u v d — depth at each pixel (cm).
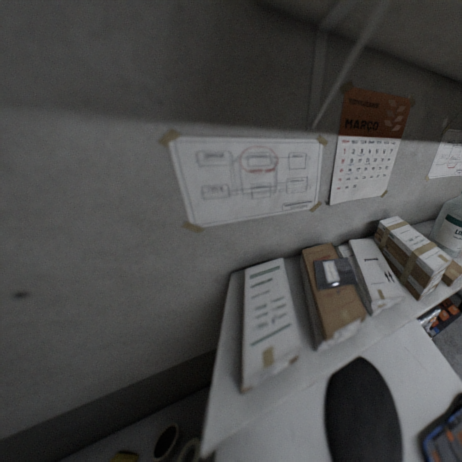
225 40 24.3
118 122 23.0
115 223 27.4
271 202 38.0
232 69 25.9
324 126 36.2
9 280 24.7
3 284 24.6
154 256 32.0
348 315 30.2
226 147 29.6
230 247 38.3
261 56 26.8
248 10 24.0
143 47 21.3
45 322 28.8
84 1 18.3
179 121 25.7
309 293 35.8
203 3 22.0
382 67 36.5
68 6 18.0
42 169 21.8
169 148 26.5
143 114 23.7
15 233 23.1
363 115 39.2
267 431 26.7
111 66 20.8
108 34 19.8
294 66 29.3
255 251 41.8
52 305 28.2
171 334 41.0
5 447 34.6
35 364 30.8
